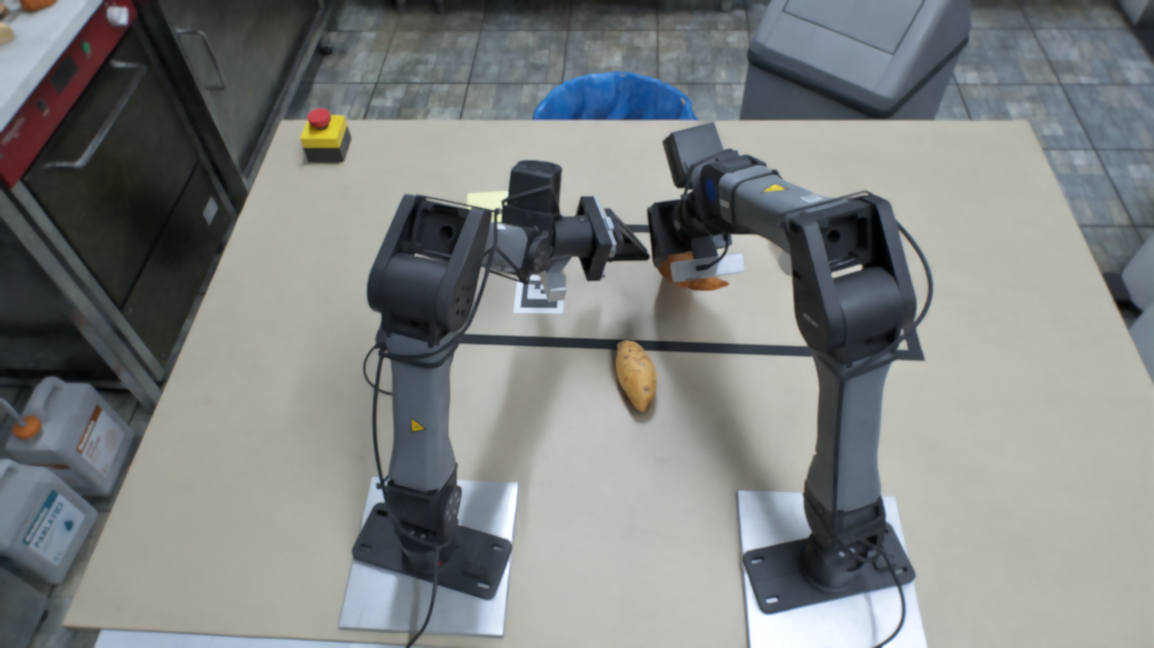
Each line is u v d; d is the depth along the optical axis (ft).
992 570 3.091
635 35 9.702
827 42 5.512
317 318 4.042
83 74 5.425
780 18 5.681
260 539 3.320
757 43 5.783
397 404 2.667
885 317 2.287
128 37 5.911
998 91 8.697
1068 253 4.060
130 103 5.957
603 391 3.686
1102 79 8.735
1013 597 3.024
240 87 7.479
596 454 3.487
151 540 3.342
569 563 3.191
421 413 2.650
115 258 5.833
